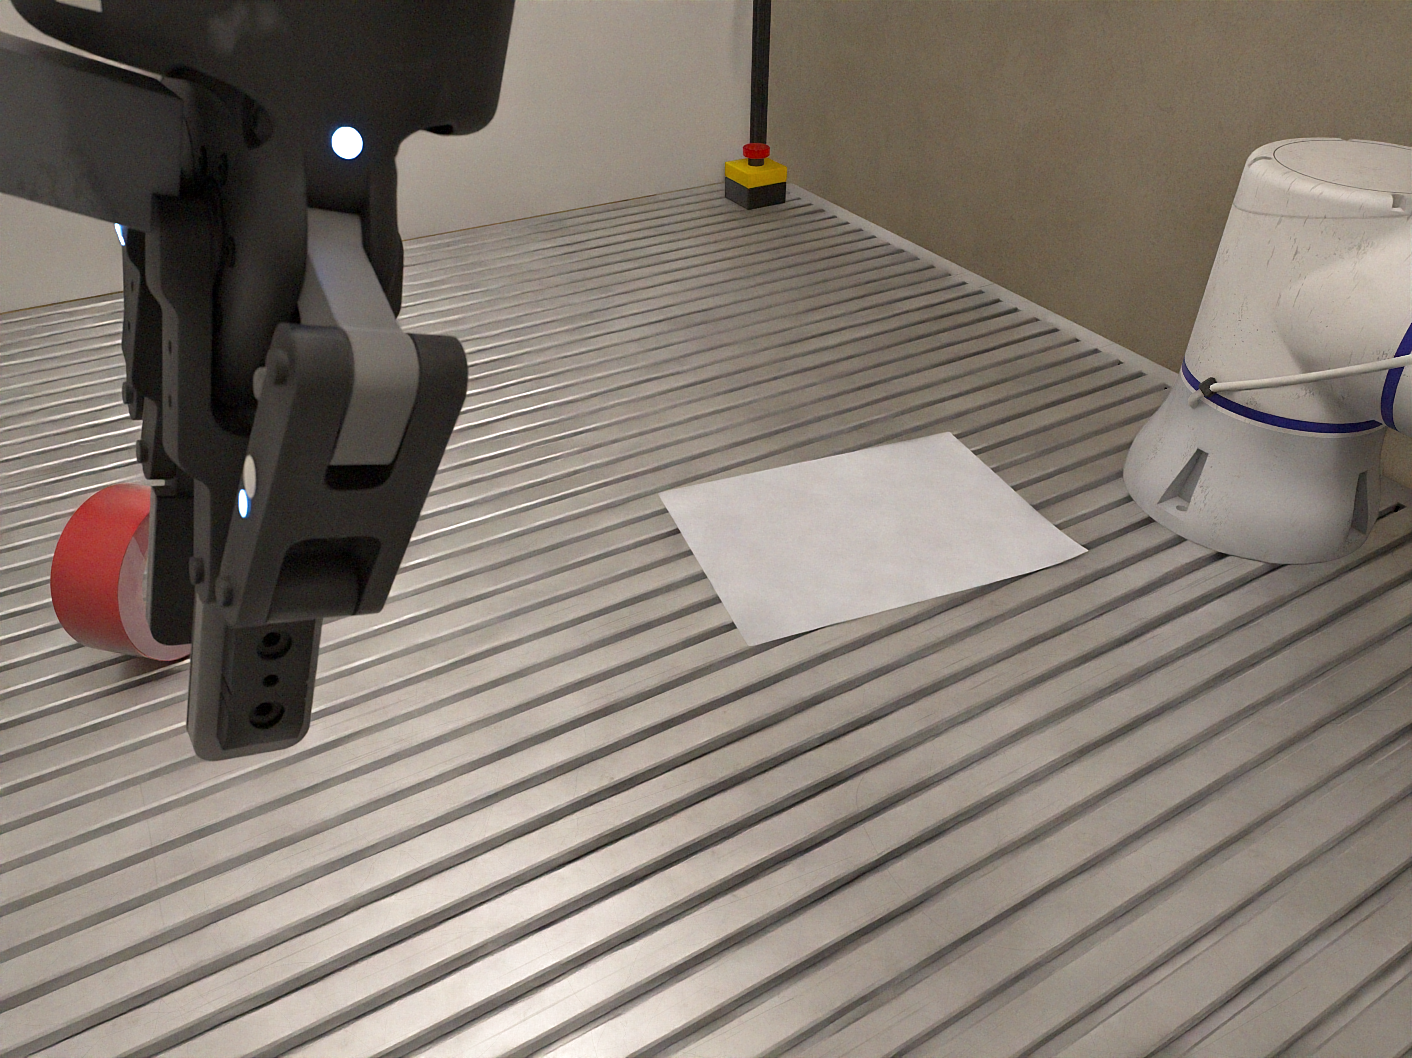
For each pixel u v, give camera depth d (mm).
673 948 531
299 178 144
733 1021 500
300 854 578
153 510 213
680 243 1362
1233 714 667
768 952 530
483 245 1356
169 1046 499
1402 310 648
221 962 531
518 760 635
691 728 656
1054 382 1048
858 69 2350
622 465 913
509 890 573
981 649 717
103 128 150
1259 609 755
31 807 605
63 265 1186
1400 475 1547
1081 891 559
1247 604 757
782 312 1182
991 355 1092
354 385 134
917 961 527
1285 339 721
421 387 140
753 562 797
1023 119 1973
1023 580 780
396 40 144
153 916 546
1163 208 1764
